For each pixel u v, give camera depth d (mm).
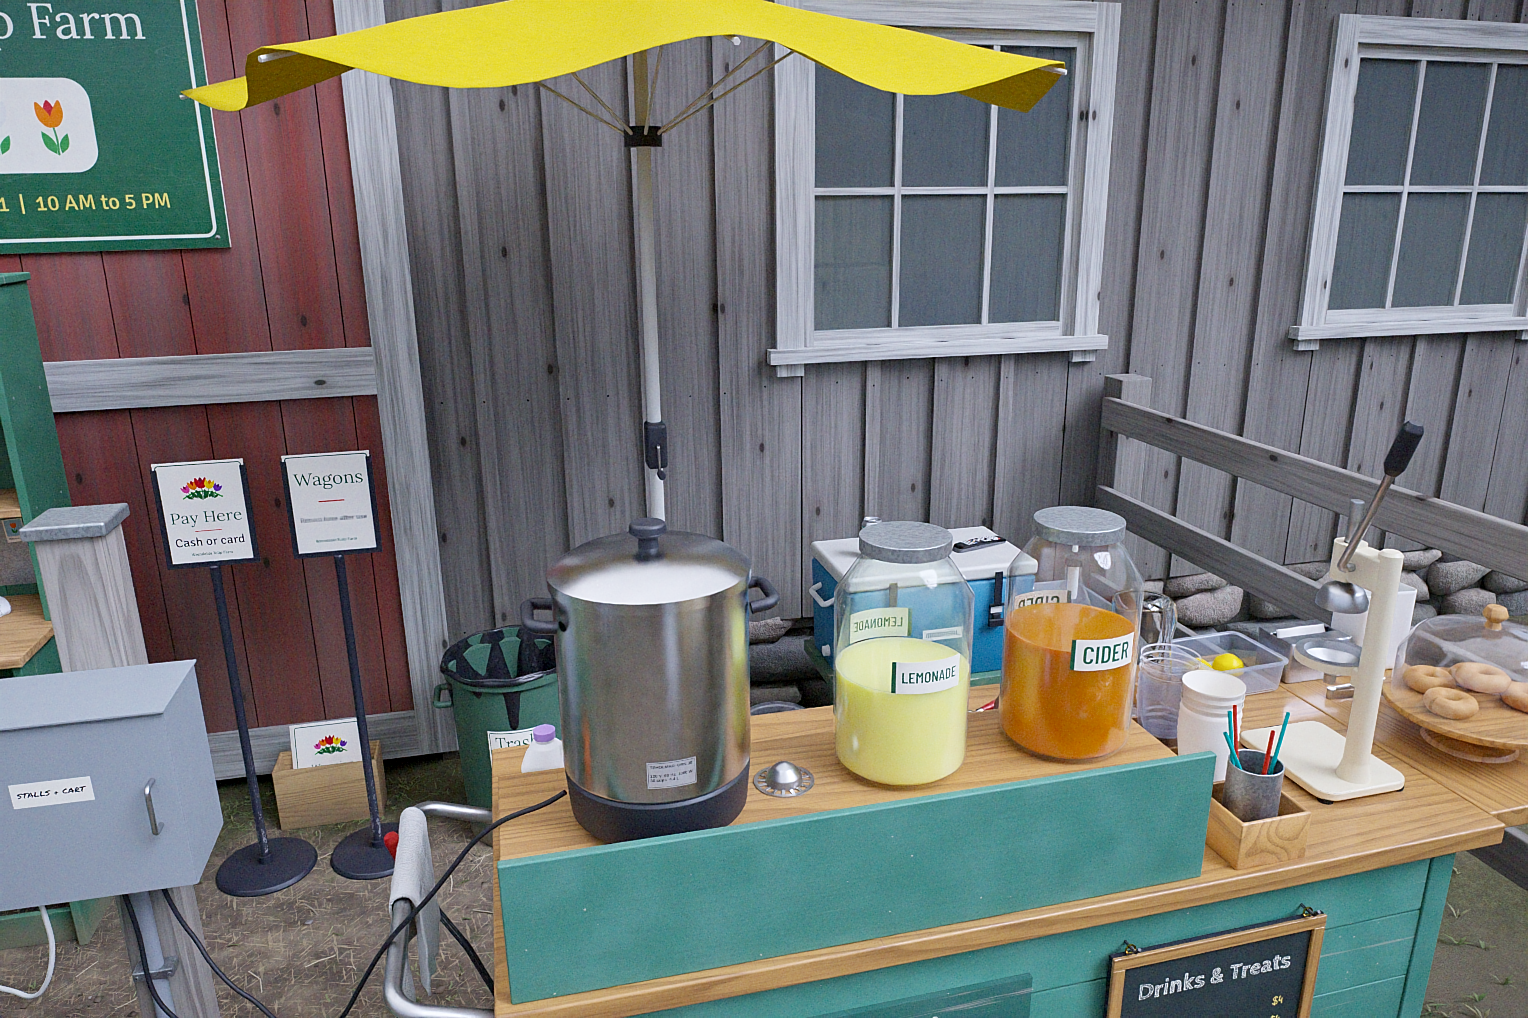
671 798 1245
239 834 3139
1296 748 1751
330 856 3030
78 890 1433
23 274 2595
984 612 3183
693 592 1188
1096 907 1403
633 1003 1261
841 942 1333
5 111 2705
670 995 1271
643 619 1177
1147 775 1382
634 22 2010
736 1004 1342
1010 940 1381
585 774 1265
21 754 1365
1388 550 1560
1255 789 1471
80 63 2717
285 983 2529
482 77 1870
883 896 1329
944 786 1419
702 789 1259
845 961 1323
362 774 3171
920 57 2162
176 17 2742
